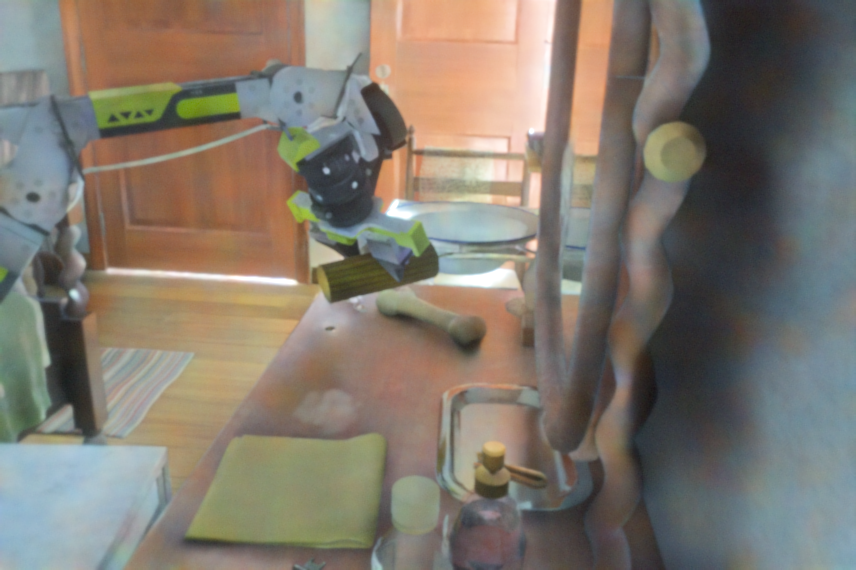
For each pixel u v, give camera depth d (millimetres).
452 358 958
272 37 3151
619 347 386
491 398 844
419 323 1070
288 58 3173
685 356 649
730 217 550
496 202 3129
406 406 830
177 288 3381
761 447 462
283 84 667
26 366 1669
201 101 640
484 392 847
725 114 578
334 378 891
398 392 862
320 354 956
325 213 750
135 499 773
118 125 615
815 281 401
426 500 450
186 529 615
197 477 686
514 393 847
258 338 2863
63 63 3282
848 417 356
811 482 391
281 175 3346
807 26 432
